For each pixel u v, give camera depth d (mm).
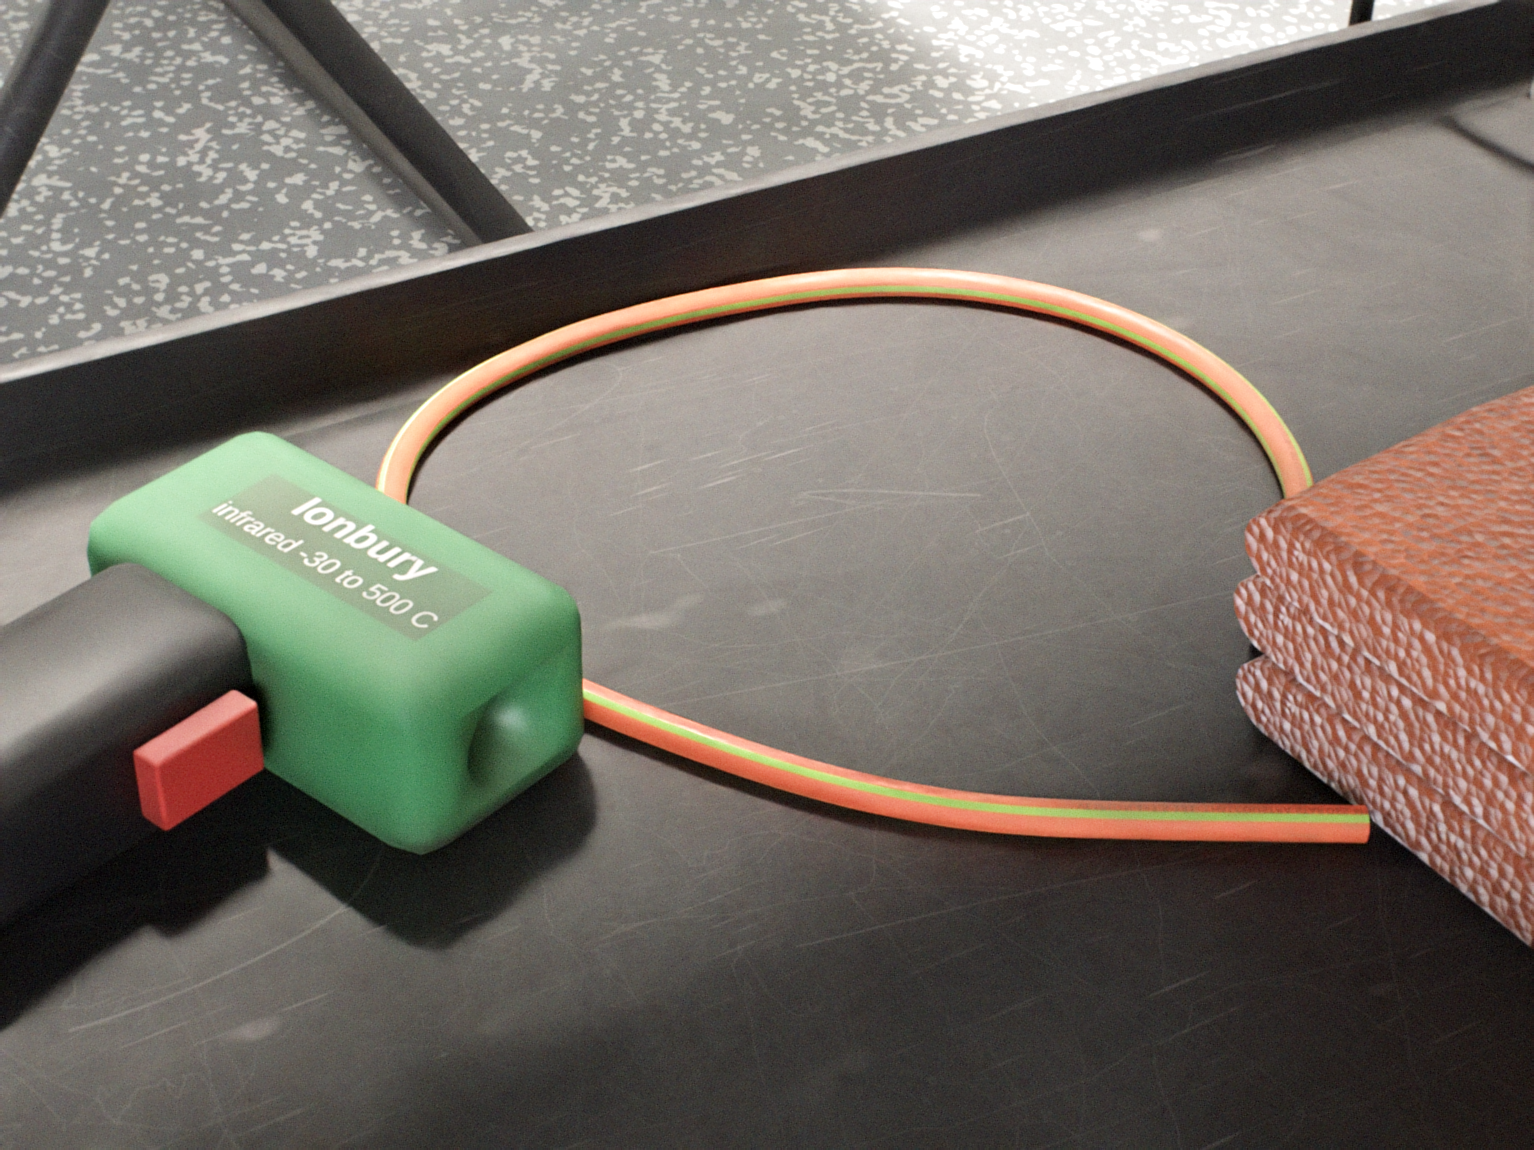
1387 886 488
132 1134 431
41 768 451
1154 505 589
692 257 645
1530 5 759
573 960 466
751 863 488
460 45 1947
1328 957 472
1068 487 594
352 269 1670
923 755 515
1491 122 753
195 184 1758
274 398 603
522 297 624
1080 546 575
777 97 1890
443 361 622
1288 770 515
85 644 474
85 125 1824
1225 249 687
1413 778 486
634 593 556
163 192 1747
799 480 593
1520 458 501
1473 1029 458
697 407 617
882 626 549
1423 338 652
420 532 500
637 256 636
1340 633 482
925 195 675
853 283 656
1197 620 554
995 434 611
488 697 474
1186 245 688
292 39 1892
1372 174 724
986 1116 439
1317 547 480
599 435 606
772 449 603
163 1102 437
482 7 2004
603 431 608
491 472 592
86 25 1134
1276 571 492
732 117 1861
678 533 575
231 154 1795
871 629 548
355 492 510
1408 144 740
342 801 485
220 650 478
